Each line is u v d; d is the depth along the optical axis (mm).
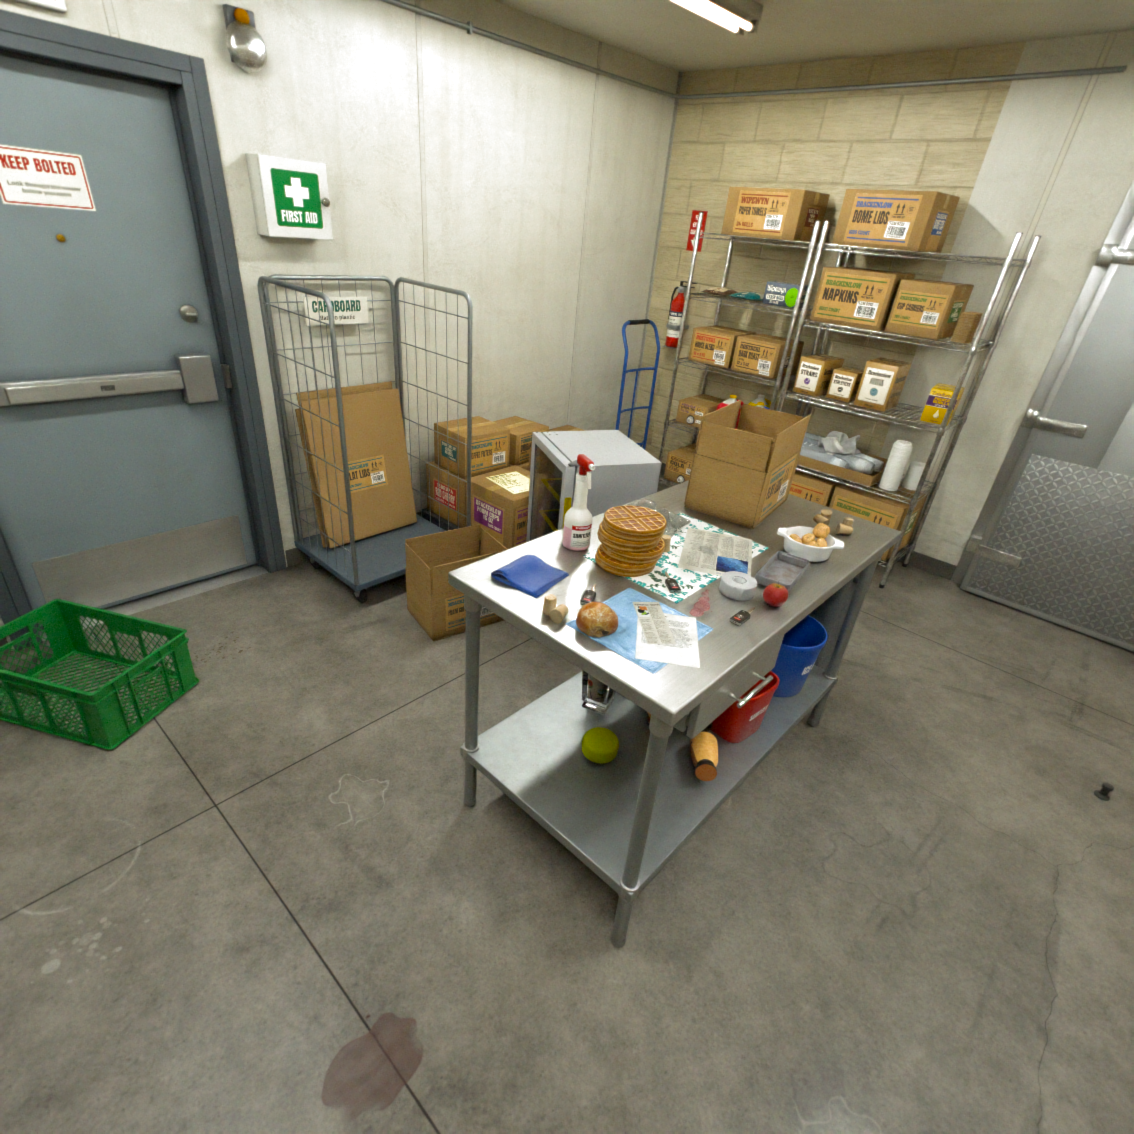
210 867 1891
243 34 2382
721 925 1861
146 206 2496
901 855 2129
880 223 3246
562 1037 1578
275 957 1687
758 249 4111
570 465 2656
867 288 3382
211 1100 1426
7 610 2578
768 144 3889
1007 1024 1704
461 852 1995
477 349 3775
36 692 2180
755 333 4180
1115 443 3148
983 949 1875
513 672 2789
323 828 2031
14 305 2336
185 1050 1501
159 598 3054
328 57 2661
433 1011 1605
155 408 2772
